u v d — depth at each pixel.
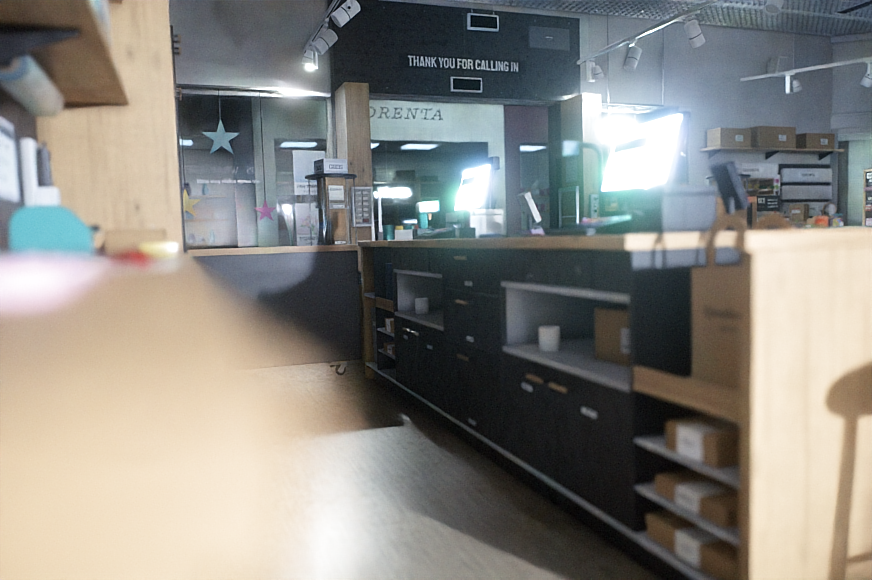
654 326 1.838
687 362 1.883
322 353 4.467
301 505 0.129
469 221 3.045
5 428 0.113
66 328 0.250
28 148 1.942
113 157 2.267
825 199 9.641
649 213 1.951
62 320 0.279
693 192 1.926
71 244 1.622
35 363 0.176
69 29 1.463
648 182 2.182
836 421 1.523
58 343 0.211
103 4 1.739
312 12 7.101
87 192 2.248
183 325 0.249
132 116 2.278
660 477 1.782
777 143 8.985
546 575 1.885
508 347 2.536
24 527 0.113
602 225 2.105
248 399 0.128
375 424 3.473
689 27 5.899
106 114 2.252
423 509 2.368
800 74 9.357
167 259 1.429
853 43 9.451
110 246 1.857
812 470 1.508
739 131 8.765
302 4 7.062
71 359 0.180
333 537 2.167
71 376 0.156
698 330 1.785
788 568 1.503
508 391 2.548
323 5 7.134
